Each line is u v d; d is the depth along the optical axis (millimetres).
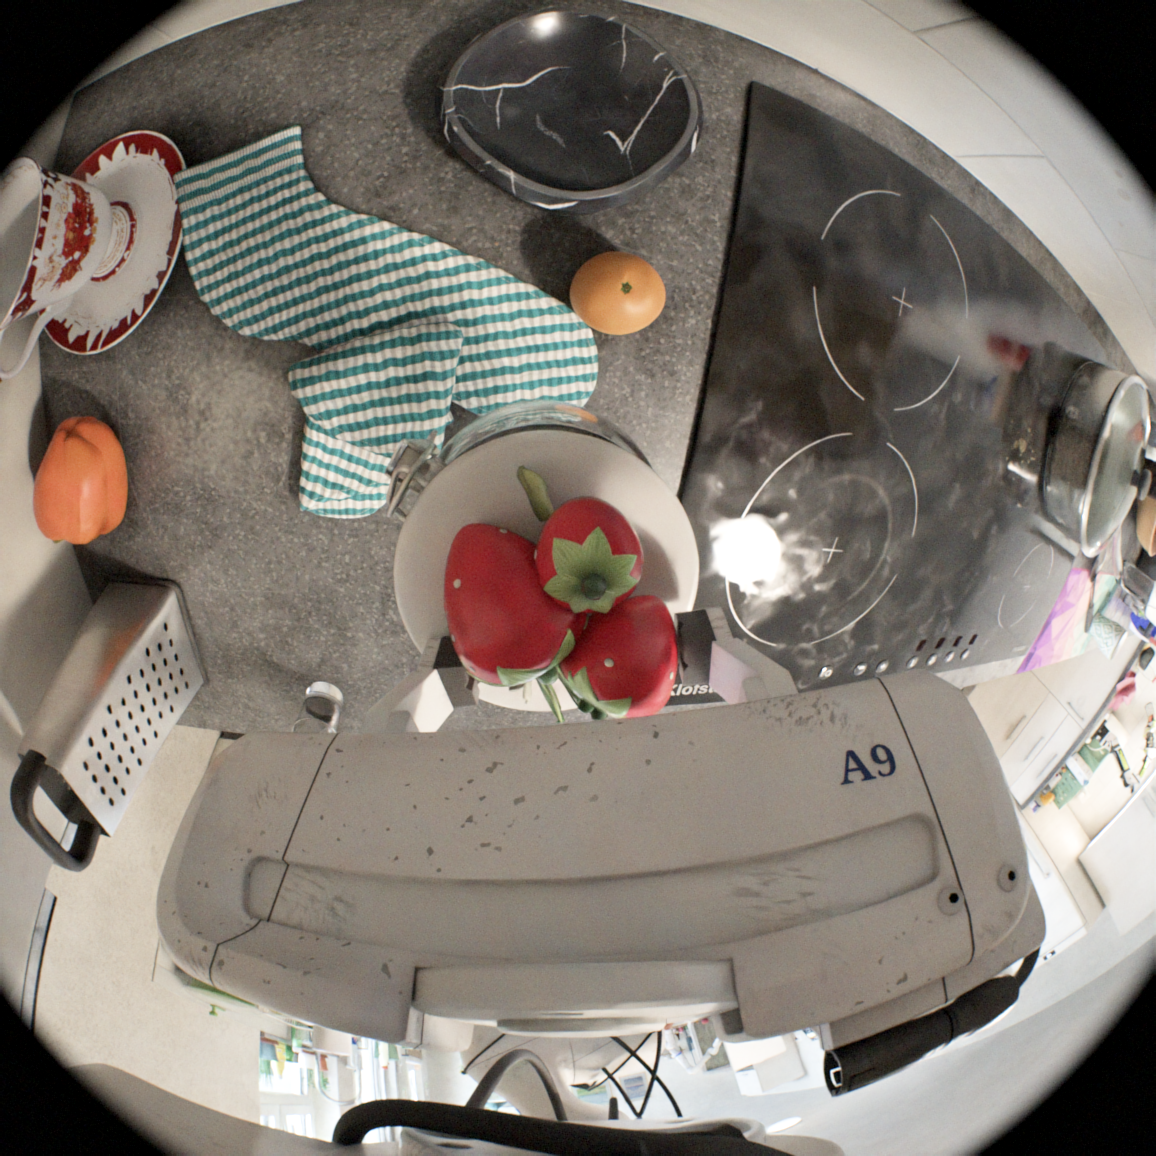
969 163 191
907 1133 784
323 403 246
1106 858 1106
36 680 208
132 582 288
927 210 227
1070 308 271
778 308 270
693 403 305
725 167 218
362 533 315
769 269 255
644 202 229
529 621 122
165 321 205
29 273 79
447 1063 4297
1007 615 516
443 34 144
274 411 259
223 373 236
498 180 192
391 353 241
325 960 59
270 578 319
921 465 354
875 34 99
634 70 164
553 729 107
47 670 223
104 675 217
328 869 81
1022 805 1697
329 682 378
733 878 74
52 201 69
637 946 67
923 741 84
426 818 90
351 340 243
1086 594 583
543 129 189
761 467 333
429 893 78
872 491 360
